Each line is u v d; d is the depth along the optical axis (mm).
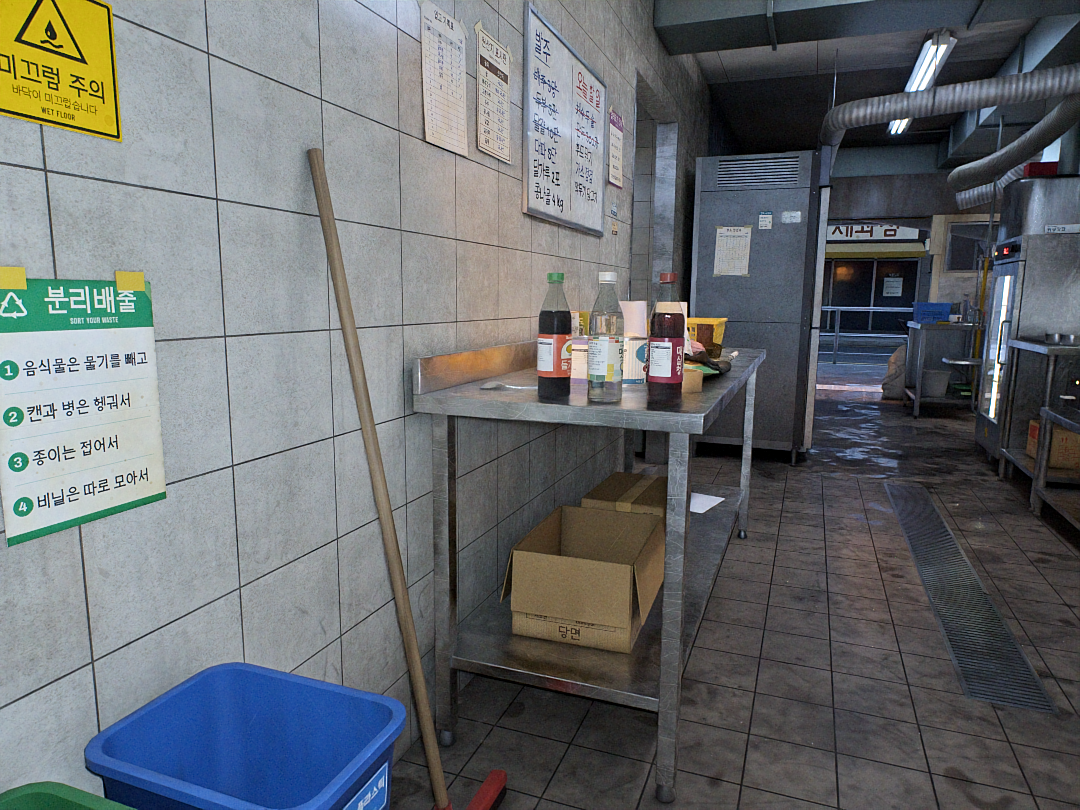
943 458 4854
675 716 1473
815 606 2490
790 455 4570
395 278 1492
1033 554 3030
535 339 2276
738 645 2203
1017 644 2231
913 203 7026
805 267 4334
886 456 4894
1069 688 1982
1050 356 3506
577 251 2617
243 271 1093
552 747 1694
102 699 916
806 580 2719
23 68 773
